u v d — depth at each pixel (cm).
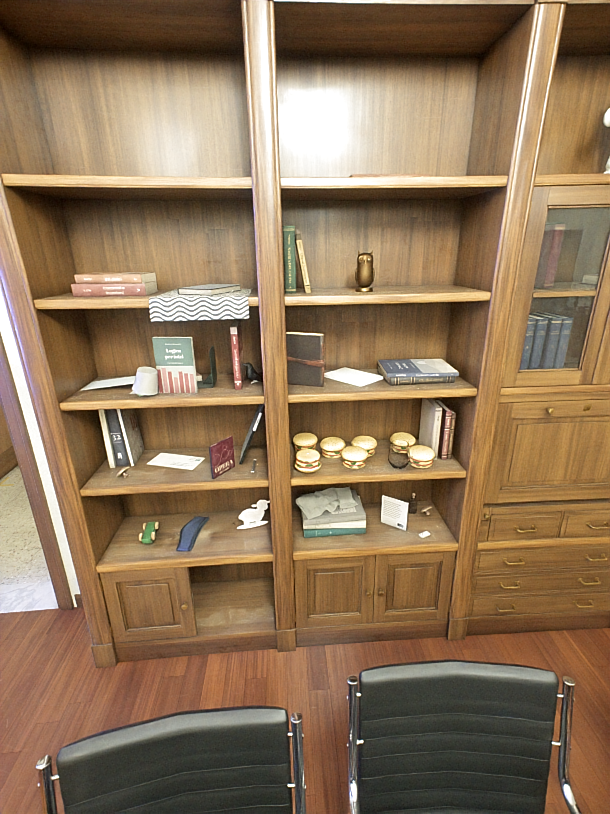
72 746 84.8
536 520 181.8
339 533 188.6
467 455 169.8
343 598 190.4
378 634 198.9
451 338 181.6
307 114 152.6
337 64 148.3
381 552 181.2
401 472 171.0
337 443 181.4
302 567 182.1
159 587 180.8
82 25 128.0
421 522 197.5
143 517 204.0
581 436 169.7
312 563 181.8
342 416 194.7
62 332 153.2
